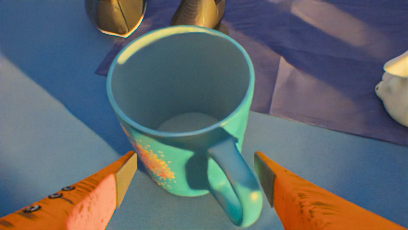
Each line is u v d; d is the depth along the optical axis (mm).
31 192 223
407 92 226
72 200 92
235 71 181
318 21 329
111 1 282
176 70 208
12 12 355
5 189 225
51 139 250
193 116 254
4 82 290
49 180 228
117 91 162
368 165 228
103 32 331
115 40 322
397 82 234
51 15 352
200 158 153
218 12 301
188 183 188
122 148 242
